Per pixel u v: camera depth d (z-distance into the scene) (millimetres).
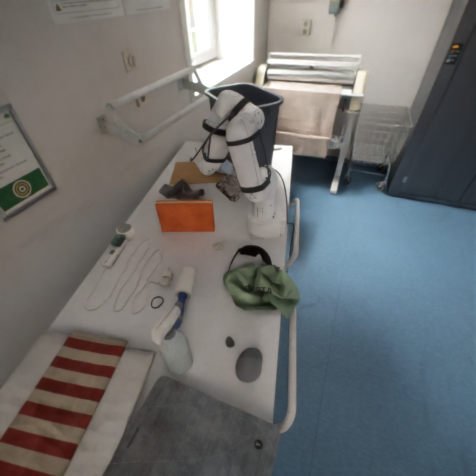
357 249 2237
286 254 2223
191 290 893
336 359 1594
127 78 1241
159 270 998
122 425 622
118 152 1301
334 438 1319
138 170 1464
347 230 2410
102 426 624
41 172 981
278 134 2648
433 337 1671
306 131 2669
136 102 1326
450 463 1236
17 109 864
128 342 799
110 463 570
